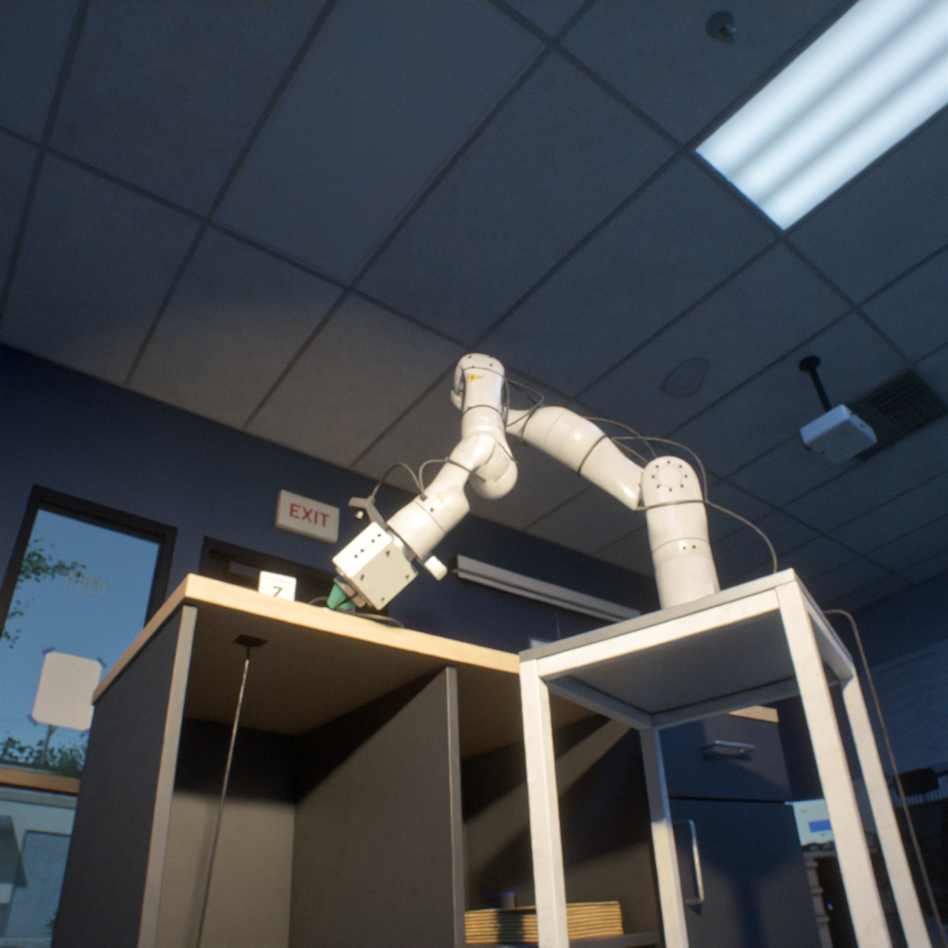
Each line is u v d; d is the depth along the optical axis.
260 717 1.304
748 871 1.240
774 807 1.380
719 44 2.026
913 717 5.258
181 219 2.494
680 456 3.884
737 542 4.768
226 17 1.907
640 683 1.061
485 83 2.130
